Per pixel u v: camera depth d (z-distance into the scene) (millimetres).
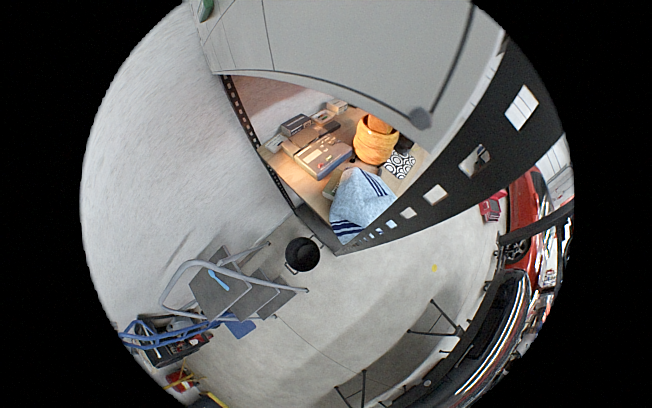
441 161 57
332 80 52
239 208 749
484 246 1153
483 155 1618
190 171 367
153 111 118
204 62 152
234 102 327
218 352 665
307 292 1075
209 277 485
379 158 461
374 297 1063
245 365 656
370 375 661
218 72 143
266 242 1183
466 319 779
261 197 854
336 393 539
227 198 624
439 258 1168
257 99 401
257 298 662
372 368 710
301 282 1127
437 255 1183
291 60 54
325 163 455
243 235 960
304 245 1258
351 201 359
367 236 229
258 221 1009
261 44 50
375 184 433
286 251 954
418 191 85
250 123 440
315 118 619
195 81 178
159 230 324
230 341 784
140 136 116
